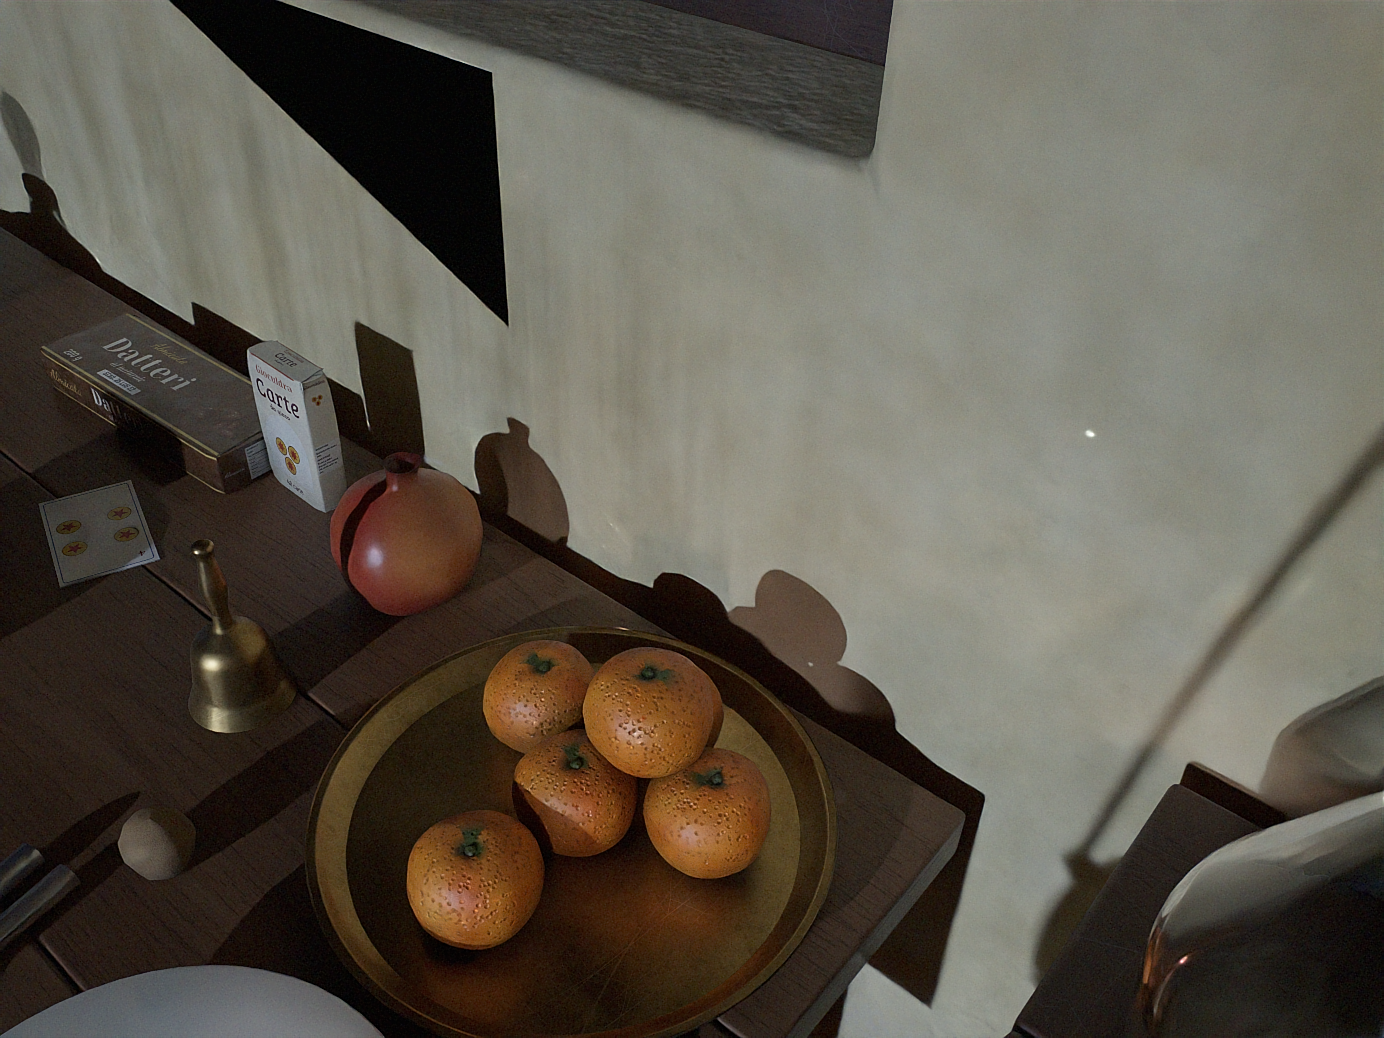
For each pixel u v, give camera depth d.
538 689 0.581
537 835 0.543
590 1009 0.501
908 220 0.484
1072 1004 0.417
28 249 1.044
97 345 0.859
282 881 0.549
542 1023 0.495
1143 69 0.397
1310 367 0.407
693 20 0.651
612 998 0.505
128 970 0.511
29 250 1.043
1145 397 0.452
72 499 0.766
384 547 0.646
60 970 0.519
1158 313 0.433
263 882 0.548
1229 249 0.406
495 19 0.640
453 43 0.614
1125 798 0.551
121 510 0.759
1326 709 0.463
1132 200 0.420
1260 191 0.391
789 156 0.510
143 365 0.839
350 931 0.519
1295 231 0.390
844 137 0.518
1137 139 0.409
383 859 0.556
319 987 0.472
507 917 0.501
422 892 0.500
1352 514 0.421
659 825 0.537
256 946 0.523
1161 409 0.450
